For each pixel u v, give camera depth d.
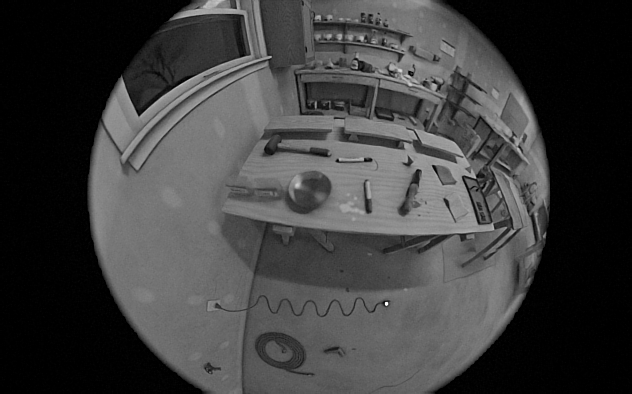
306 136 0.725
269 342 0.660
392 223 0.450
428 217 0.449
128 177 0.147
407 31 0.776
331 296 0.899
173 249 0.331
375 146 0.668
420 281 0.875
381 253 1.059
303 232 1.196
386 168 0.586
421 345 0.505
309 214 0.484
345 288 0.928
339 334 0.714
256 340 0.657
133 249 0.146
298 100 1.682
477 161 1.686
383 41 1.000
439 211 0.458
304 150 0.633
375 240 1.125
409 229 0.433
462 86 1.088
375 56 1.310
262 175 0.589
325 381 0.418
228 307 0.603
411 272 0.935
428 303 0.744
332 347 0.647
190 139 0.395
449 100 1.356
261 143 0.718
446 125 1.874
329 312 0.827
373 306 0.824
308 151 0.633
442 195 0.497
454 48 0.606
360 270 0.999
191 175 0.435
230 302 0.636
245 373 0.394
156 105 0.198
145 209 0.221
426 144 0.588
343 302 0.867
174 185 0.352
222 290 0.591
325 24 0.980
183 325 0.231
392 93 1.764
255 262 1.028
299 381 0.414
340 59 1.371
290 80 1.270
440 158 0.629
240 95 0.625
